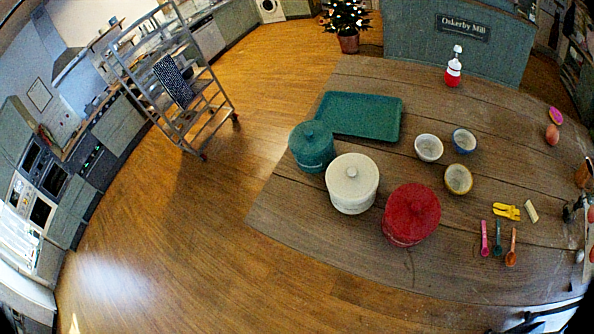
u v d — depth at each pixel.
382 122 0.649
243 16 3.767
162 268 1.340
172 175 1.986
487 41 1.169
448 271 0.327
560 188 0.229
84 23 1.626
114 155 2.298
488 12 0.957
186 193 1.776
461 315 0.613
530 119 0.423
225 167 1.834
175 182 1.908
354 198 0.430
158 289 1.218
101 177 2.138
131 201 1.943
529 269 0.194
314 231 0.503
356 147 0.622
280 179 0.630
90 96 2.132
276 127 1.962
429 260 0.364
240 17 3.702
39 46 1.033
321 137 0.560
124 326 0.978
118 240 1.635
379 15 3.116
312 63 2.516
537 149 0.355
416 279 0.349
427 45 1.659
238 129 2.108
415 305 0.787
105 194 2.215
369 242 0.444
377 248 0.428
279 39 3.351
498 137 0.459
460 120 0.554
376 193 0.515
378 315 0.829
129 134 2.473
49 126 1.551
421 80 0.719
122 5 2.075
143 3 2.386
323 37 2.951
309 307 0.973
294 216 0.544
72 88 1.809
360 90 0.775
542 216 0.245
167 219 1.646
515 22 0.792
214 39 3.365
